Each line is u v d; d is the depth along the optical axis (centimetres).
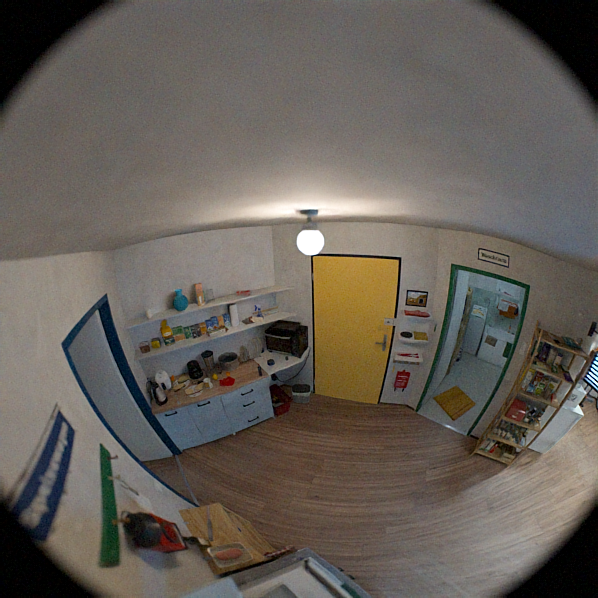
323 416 253.5
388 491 126.3
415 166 26.5
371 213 115.1
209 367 227.7
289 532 89.4
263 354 264.0
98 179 12.6
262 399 231.8
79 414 29.0
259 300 261.5
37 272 17.7
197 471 154.0
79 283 60.8
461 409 203.1
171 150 16.7
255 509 117.5
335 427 232.7
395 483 134.2
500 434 97.2
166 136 12.8
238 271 235.7
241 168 31.2
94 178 11.5
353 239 214.8
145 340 182.5
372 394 261.4
